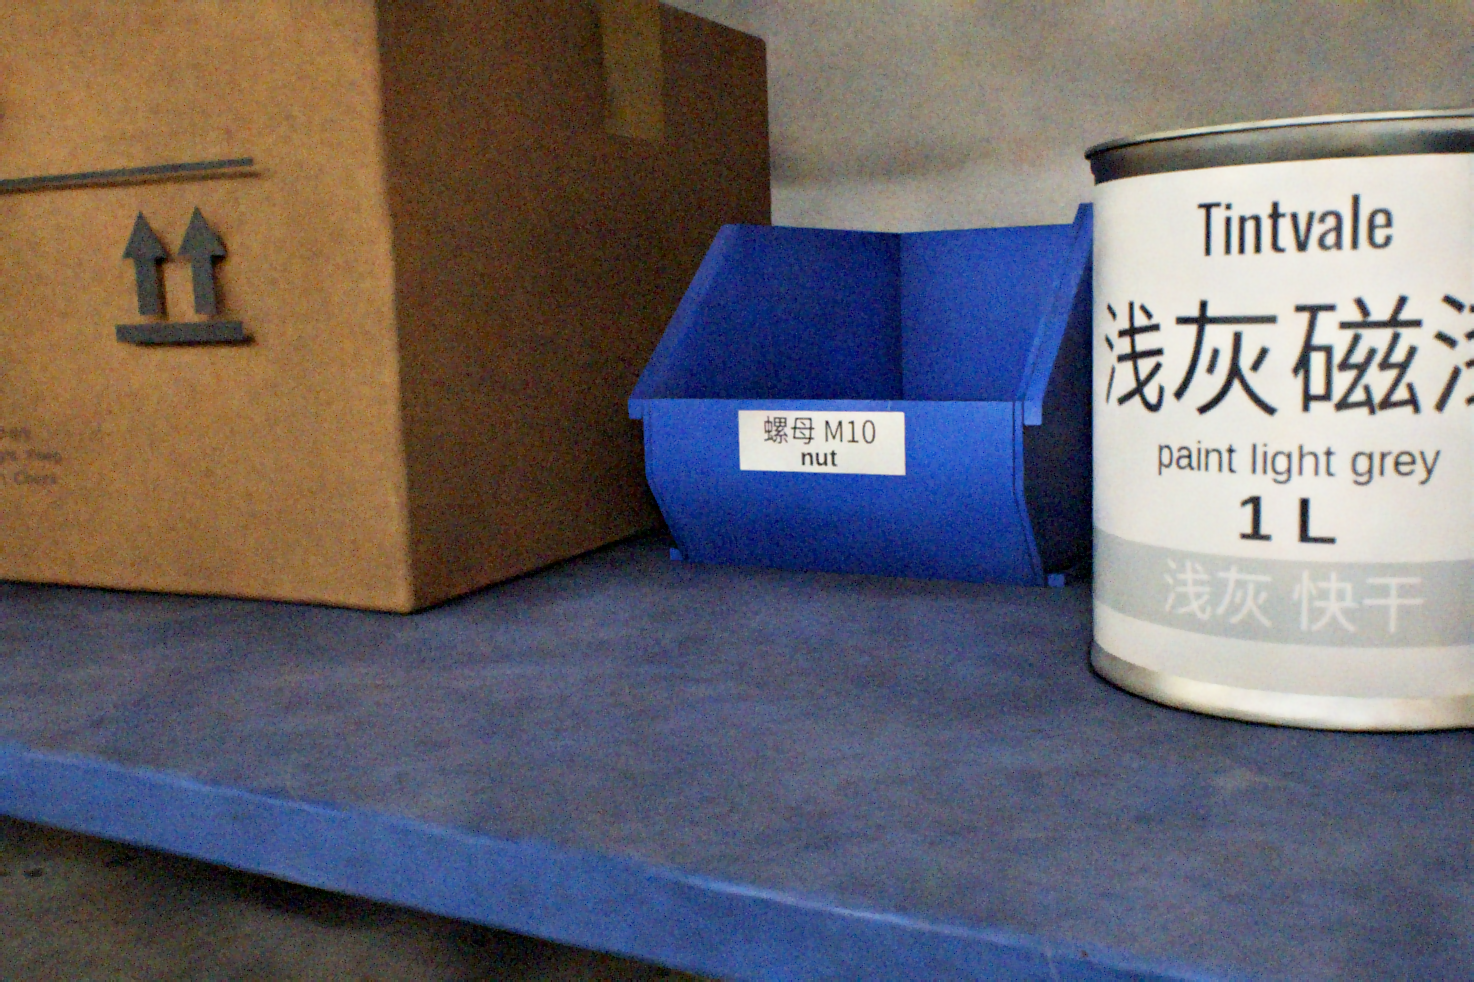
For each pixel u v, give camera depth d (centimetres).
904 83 85.0
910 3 84.2
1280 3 74.7
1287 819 26.1
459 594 47.9
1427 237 29.3
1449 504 30.0
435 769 30.5
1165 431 32.4
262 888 69.8
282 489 47.2
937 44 83.7
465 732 33.0
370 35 43.2
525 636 42.3
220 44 45.7
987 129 83.0
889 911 23.0
